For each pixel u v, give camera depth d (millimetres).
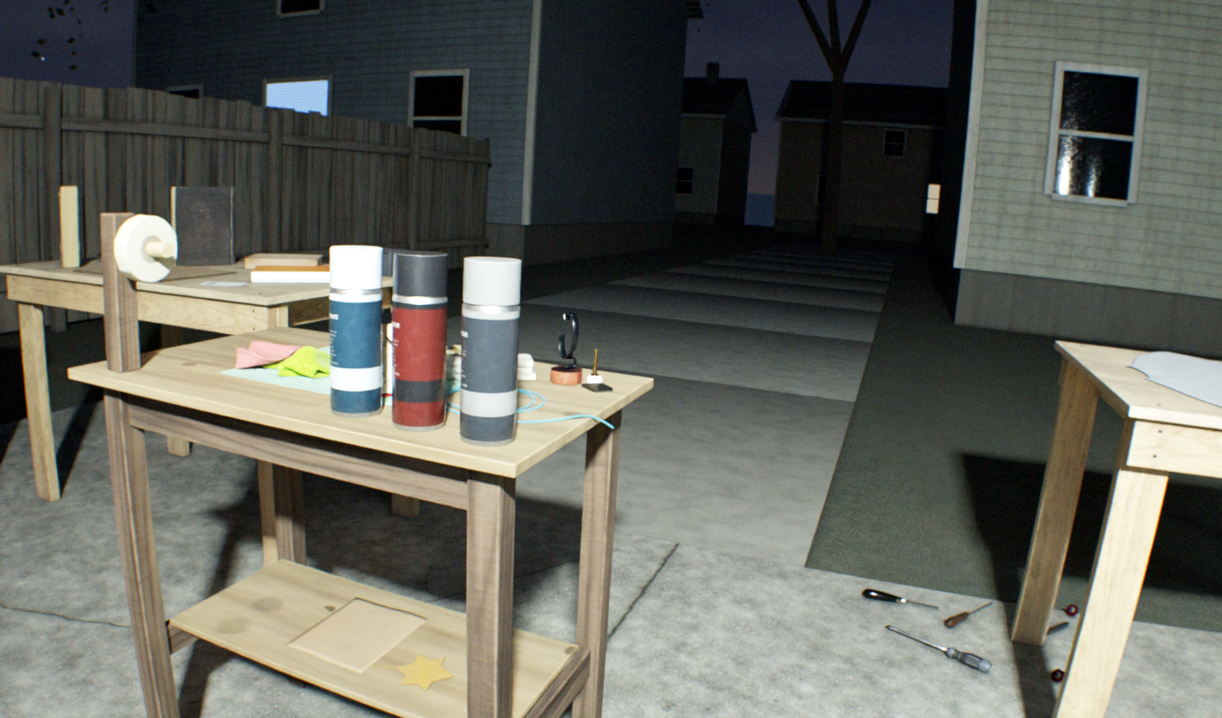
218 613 1334
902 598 2199
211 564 2164
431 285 925
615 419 1285
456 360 1226
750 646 1959
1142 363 1636
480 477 929
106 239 1095
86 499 2499
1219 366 1678
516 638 1353
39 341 2346
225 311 1926
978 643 1986
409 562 2302
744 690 1768
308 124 7816
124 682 1574
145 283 1996
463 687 1199
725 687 1778
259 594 1418
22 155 4989
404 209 9604
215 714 1520
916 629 2059
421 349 934
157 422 1144
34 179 5114
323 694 1638
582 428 1043
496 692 979
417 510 2636
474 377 902
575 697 1391
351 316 965
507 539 958
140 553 1213
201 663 1690
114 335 1121
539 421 1028
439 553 2377
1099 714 1374
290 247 7829
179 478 2776
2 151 4834
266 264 2436
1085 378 1831
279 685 1650
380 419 997
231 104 6805
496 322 888
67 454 2894
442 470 962
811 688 1782
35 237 5195
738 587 2276
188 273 2183
